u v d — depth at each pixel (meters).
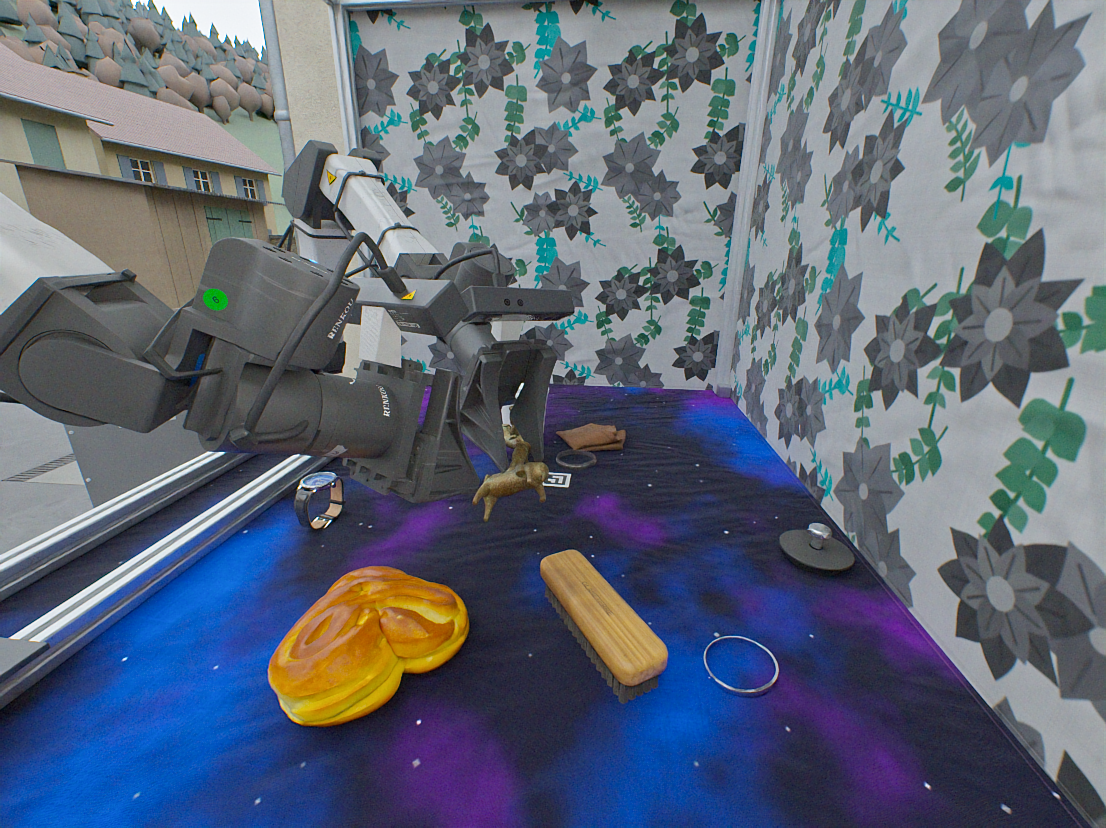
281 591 0.467
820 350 0.658
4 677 0.333
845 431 0.581
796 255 0.758
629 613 0.388
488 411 0.475
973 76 0.400
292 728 0.333
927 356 0.440
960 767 0.312
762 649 0.399
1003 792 0.298
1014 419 0.345
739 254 1.040
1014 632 0.337
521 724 0.338
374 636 0.354
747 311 1.006
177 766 0.308
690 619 0.436
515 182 1.068
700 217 1.046
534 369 0.512
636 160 1.025
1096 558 0.284
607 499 0.647
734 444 0.837
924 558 0.432
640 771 0.308
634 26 0.949
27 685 0.360
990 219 0.375
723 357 1.109
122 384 0.232
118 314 0.243
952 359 0.409
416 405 0.334
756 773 0.307
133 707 0.348
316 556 0.521
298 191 0.634
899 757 0.318
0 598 0.448
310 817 0.281
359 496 0.648
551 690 0.364
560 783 0.300
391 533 0.564
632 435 0.874
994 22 0.380
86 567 0.499
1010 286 0.353
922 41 0.469
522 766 0.310
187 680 0.370
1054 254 0.320
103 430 1.948
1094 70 0.299
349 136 1.057
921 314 0.451
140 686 0.364
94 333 0.228
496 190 1.078
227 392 0.252
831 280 0.636
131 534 0.558
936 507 0.420
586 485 0.685
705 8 0.926
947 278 0.419
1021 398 0.340
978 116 0.392
